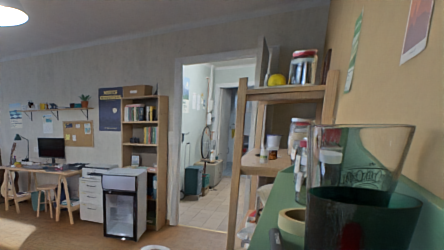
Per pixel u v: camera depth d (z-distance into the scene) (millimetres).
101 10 3058
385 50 519
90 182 4193
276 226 459
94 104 4460
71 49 4469
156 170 3875
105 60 4215
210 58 3485
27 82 5067
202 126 6570
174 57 3709
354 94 787
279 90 1215
